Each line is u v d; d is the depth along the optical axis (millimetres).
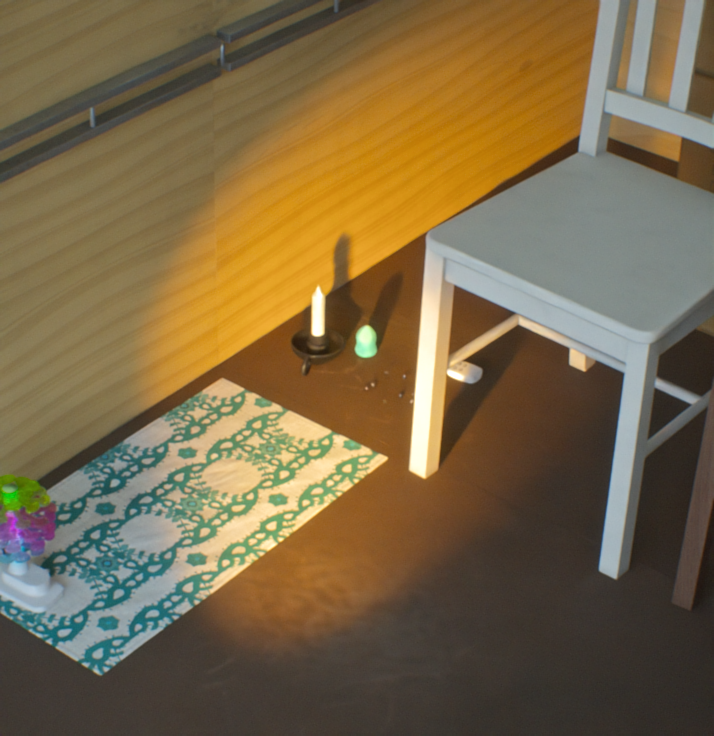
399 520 2947
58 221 2817
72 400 3009
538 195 2921
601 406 3229
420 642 2704
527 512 2971
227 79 3026
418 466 3040
